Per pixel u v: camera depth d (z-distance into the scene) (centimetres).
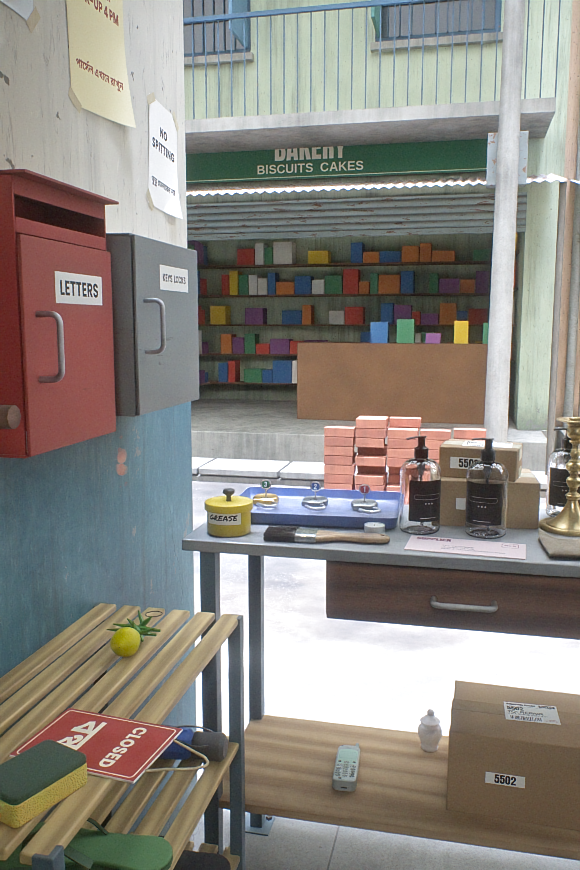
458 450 148.7
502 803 142.5
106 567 139.6
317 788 152.5
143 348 121.3
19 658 112.9
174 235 166.8
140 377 120.5
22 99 109.3
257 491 172.9
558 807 139.9
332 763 161.2
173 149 164.4
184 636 120.9
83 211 106.7
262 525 149.0
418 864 171.3
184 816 111.6
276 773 157.6
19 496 111.5
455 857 173.5
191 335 142.1
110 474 139.9
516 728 144.2
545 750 139.1
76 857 98.8
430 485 140.4
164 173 159.9
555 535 142.0
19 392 93.5
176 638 120.2
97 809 113.2
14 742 90.2
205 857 131.6
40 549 117.5
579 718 147.8
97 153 131.5
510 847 136.9
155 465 160.2
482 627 130.8
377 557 131.8
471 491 139.5
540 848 135.6
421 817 143.5
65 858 100.6
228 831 182.4
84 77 126.0
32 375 94.2
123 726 93.2
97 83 130.2
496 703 153.7
